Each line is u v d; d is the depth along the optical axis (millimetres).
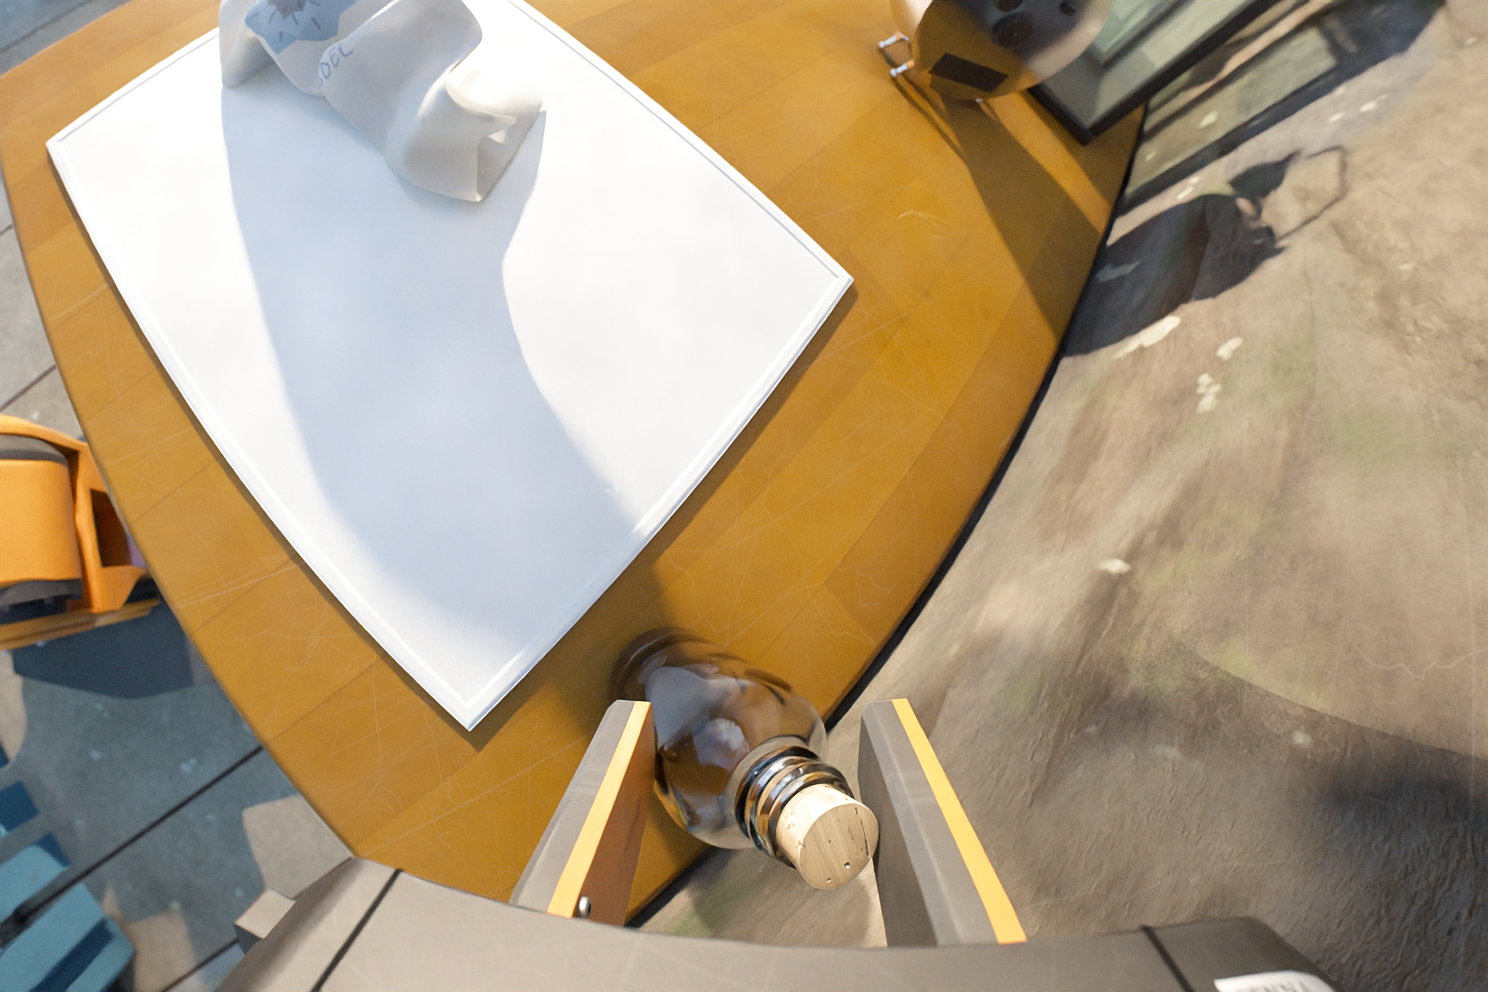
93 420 147
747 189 227
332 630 142
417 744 133
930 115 278
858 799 120
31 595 284
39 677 558
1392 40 134
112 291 164
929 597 180
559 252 200
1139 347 184
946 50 246
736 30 270
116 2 1249
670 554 169
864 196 242
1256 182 175
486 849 124
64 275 162
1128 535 123
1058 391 217
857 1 309
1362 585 58
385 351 175
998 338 227
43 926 416
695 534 173
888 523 185
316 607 143
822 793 68
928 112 279
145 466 147
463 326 184
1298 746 50
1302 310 114
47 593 297
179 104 195
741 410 190
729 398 191
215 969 540
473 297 188
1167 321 177
